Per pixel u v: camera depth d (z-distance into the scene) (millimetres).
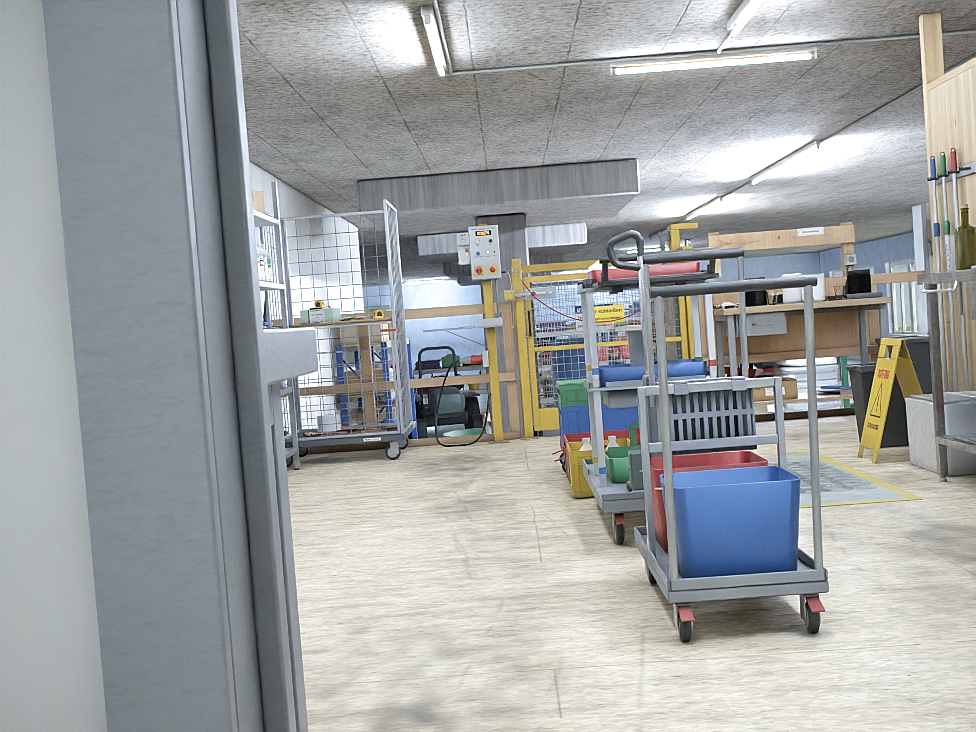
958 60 7999
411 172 11696
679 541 3068
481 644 3144
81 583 502
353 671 2984
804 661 2789
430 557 4369
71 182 483
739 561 3048
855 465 5881
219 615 490
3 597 503
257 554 544
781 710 2469
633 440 4792
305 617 3590
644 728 2424
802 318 8325
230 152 536
